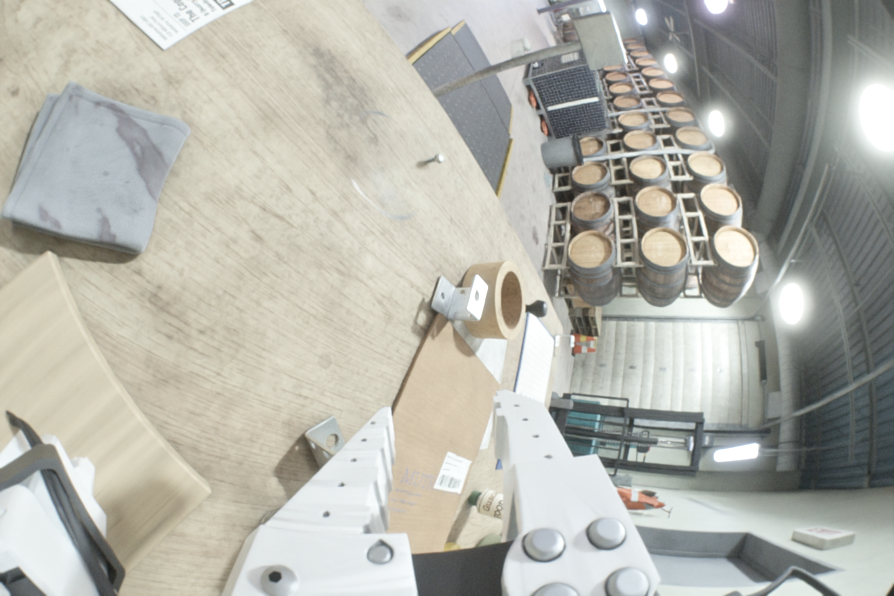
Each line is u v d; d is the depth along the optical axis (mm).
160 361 118
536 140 3668
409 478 282
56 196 54
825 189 1639
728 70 3574
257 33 138
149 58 82
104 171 75
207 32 107
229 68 131
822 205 1688
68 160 55
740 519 928
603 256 3088
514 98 3074
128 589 53
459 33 1963
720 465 2945
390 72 258
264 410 172
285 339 188
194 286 137
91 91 53
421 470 297
